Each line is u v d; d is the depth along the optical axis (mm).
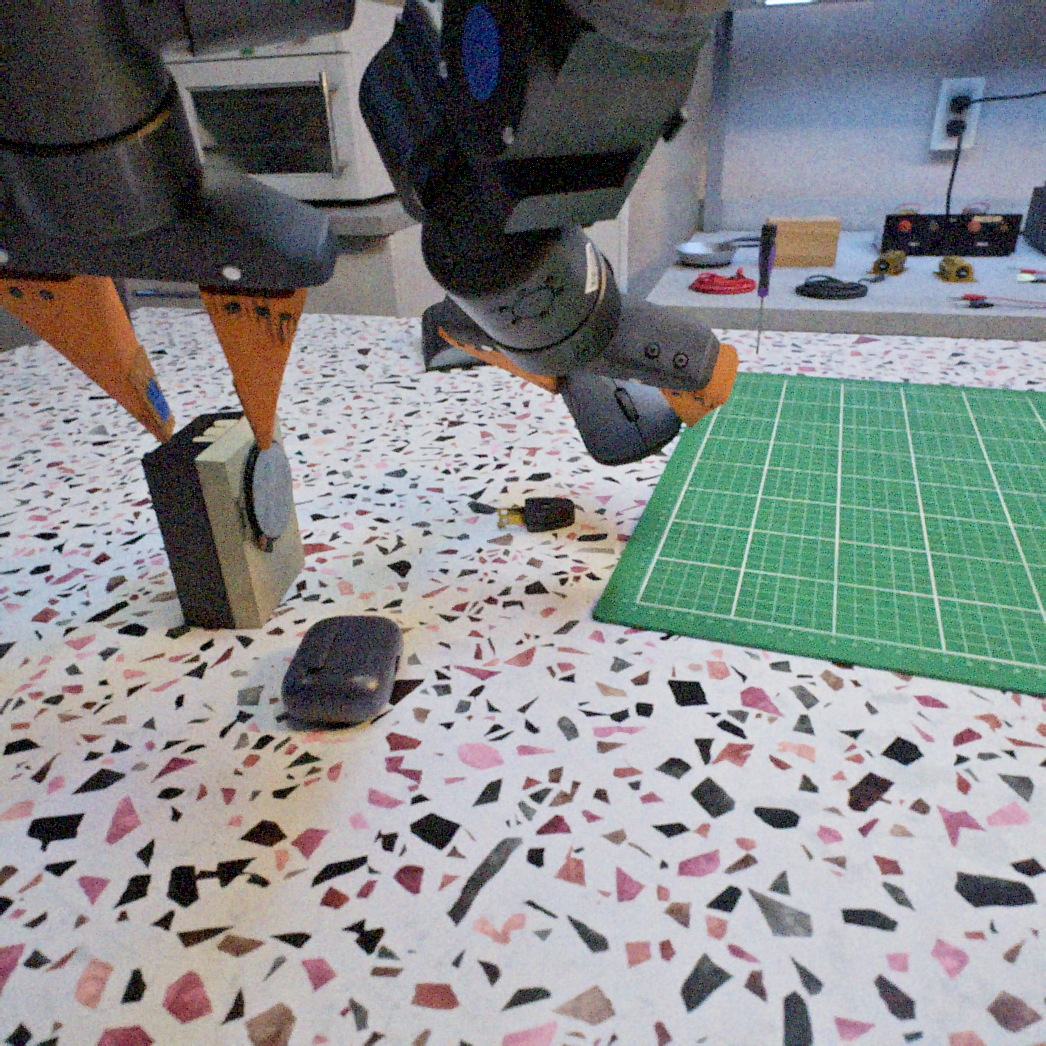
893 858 287
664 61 218
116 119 225
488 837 302
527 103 212
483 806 315
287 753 345
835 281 1132
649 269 1759
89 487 603
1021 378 749
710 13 197
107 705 378
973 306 994
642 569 464
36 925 276
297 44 1249
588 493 563
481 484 583
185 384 826
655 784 322
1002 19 1398
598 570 470
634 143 246
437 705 369
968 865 284
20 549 519
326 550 503
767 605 427
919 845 292
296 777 333
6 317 1570
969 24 1414
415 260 1365
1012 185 1502
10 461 655
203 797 325
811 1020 238
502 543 503
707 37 214
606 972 254
